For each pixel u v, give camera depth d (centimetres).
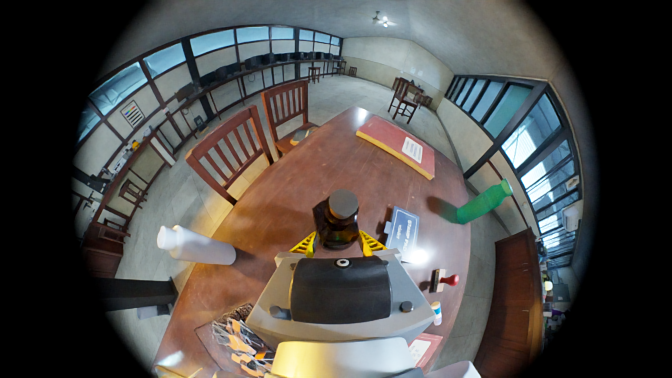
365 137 41.9
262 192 27.1
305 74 368.0
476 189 142.3
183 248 6.0
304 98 77.6
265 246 20.8
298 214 25.6
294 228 23.9
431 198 32.3
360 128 42.2
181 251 5.6
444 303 14.4
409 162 37.7
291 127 163.9
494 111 76.8
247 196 25.9
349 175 32.8
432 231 26.3
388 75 418.2
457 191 36.3
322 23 166.6
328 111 202.5
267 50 176.5
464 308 43.3
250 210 24.2
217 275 14.2
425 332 10.3
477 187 138.6
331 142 39.3
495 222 116.8
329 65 430.7
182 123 106.3
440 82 296.2
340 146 38.7
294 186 29.1
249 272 17.1
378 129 43.9
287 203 26.6
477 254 83.1
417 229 24.9
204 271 13.2
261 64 190.7
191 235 8.4
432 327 10.7
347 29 222.7
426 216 28.7
